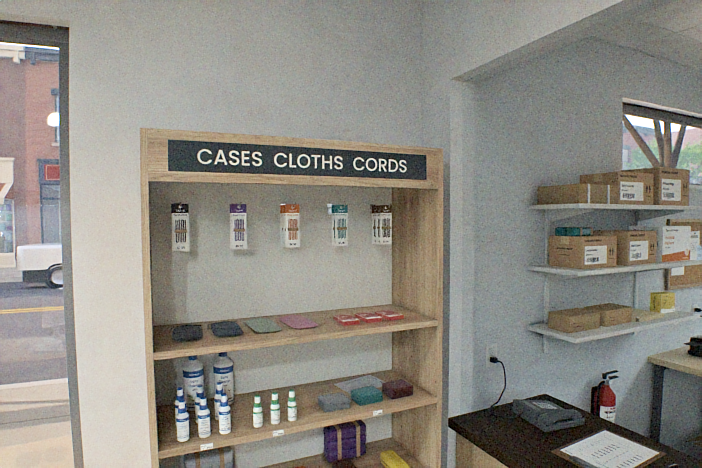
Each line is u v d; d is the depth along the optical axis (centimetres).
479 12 152.1
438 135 176.9
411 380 169.8
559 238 208.8
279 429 130.8
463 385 177.1
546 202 207.1
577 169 228.7
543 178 218.6
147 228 114.0
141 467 146.7
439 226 151.7
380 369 181.8
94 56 136.7
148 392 115.4
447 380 174.8
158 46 144.5
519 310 215.0
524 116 212.0
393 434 183.6
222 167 121.3
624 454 141.9
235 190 155.1
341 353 174.3
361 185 139.0
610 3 107.0
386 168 142.4
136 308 144.8
